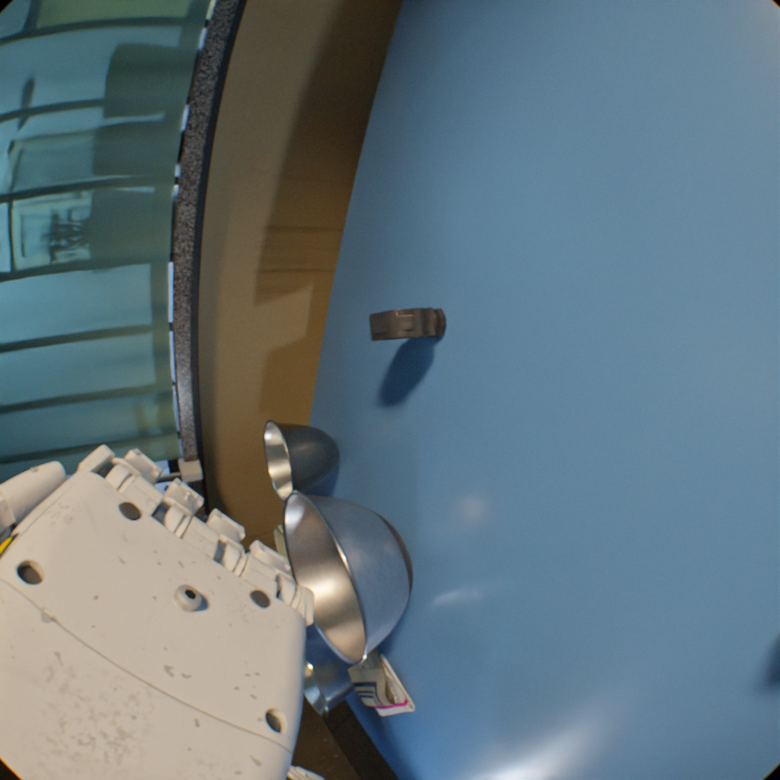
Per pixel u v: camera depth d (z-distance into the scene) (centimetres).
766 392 15.9
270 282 67.1
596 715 25.5
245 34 39.2
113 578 6.2
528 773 32.1
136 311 50.1
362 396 53.8
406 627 52.0
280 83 46.9
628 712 22.7
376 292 48.1
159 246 46.4
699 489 19.9
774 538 15.1
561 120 24.2
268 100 47.9
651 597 22.5
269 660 7.5
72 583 5.3
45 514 6.1
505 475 34.4
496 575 36.2
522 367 31.6
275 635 8.4
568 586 29.1
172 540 8.7
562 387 28.6
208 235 56.3
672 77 16.0
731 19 10.3
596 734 25.1
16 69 20.6
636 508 23.9
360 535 43.0
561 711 29.0
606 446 25.8
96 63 27.3
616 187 22.2
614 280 23.8
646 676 21.9
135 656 5.2
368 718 72.8
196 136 40.2
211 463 83.4
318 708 70.8
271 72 45.1
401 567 44.7
